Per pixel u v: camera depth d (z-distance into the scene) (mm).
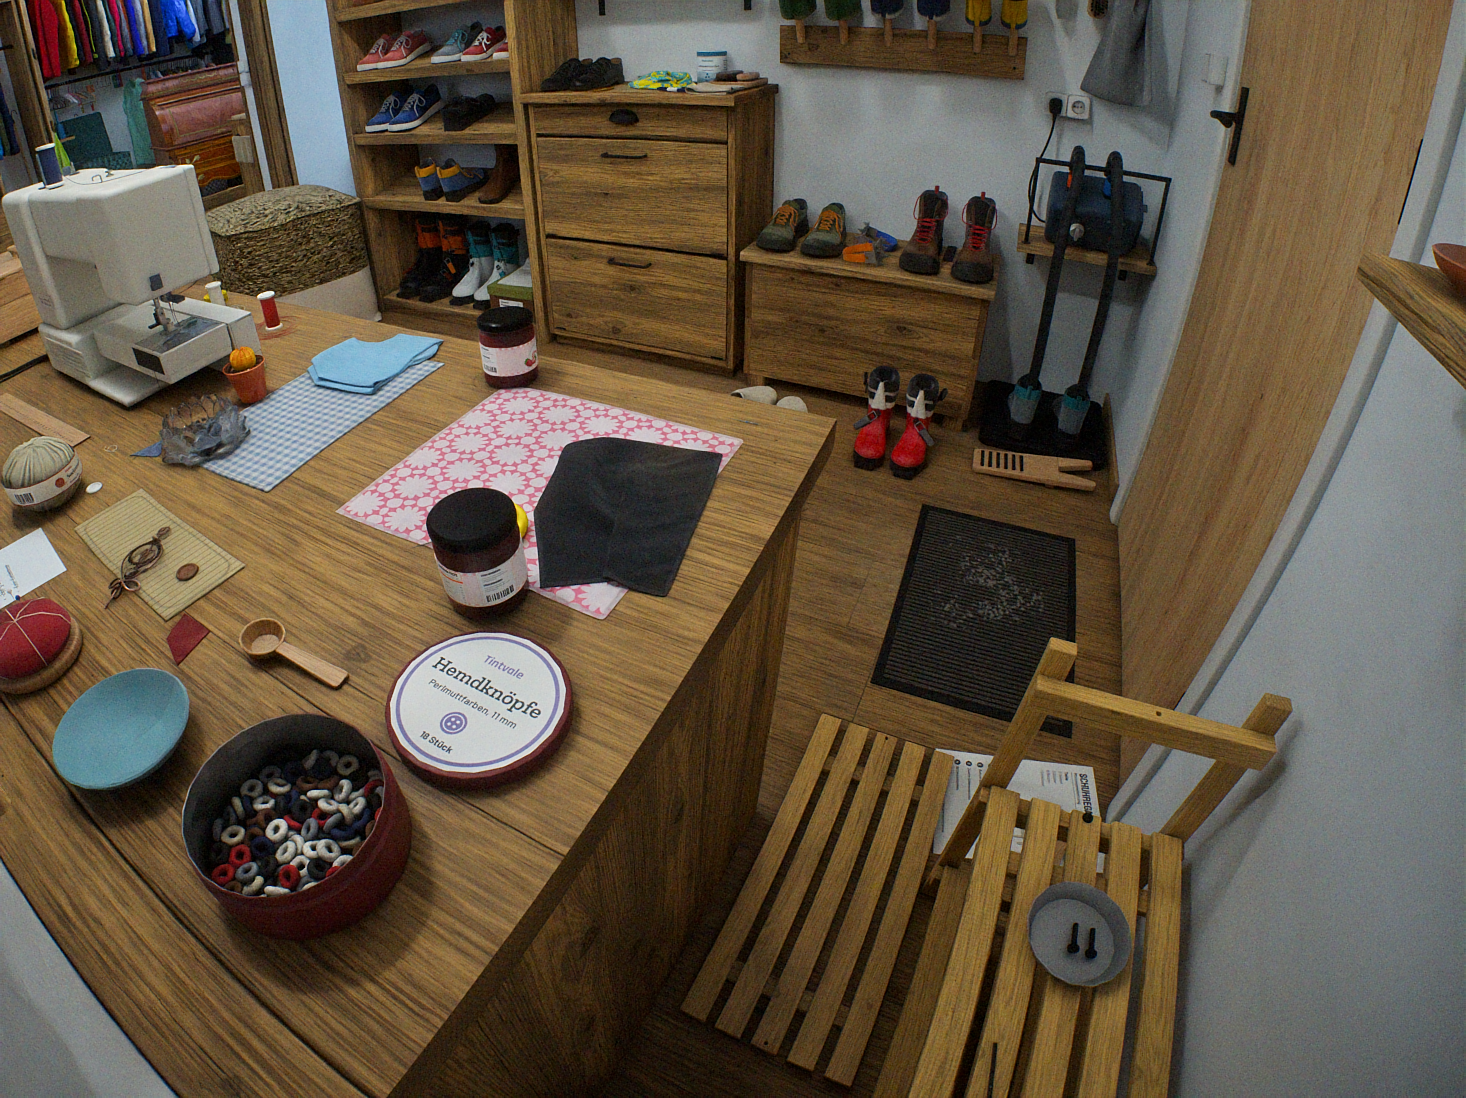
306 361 960
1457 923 248
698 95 1960
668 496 648
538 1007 450
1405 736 370
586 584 559
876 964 836
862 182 2213
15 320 1139
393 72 2527
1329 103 686
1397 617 426
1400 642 412
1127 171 1590
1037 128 1849
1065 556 1535
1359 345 564
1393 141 527
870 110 2091
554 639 512
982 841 706
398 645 513
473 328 2929
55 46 4162
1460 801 288
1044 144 1859
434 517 515
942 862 882
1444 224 433
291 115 3737
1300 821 473
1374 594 470
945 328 1918
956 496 1781
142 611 546
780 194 2380
